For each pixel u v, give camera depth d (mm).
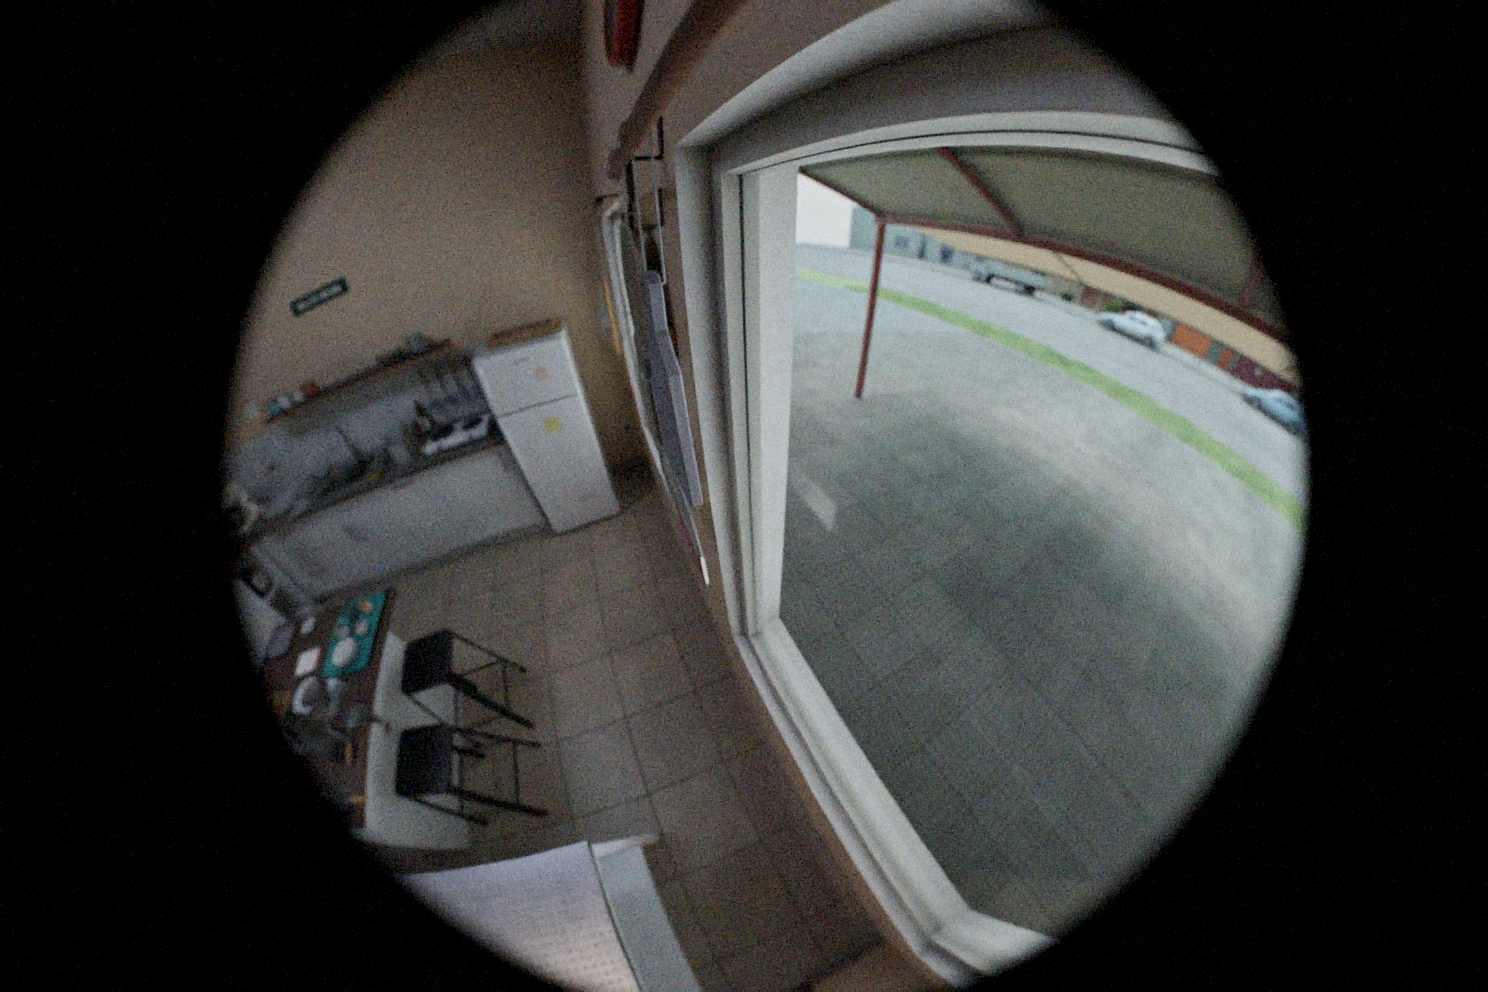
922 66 118
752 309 510
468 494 1962
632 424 2917
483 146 1264
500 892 441
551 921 419
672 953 618
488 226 1562
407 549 1887
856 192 2698
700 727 1498
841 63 143
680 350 624
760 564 941
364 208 1063
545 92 1236
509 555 2274
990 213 1962
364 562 1722
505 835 964
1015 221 1879
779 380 669
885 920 596
